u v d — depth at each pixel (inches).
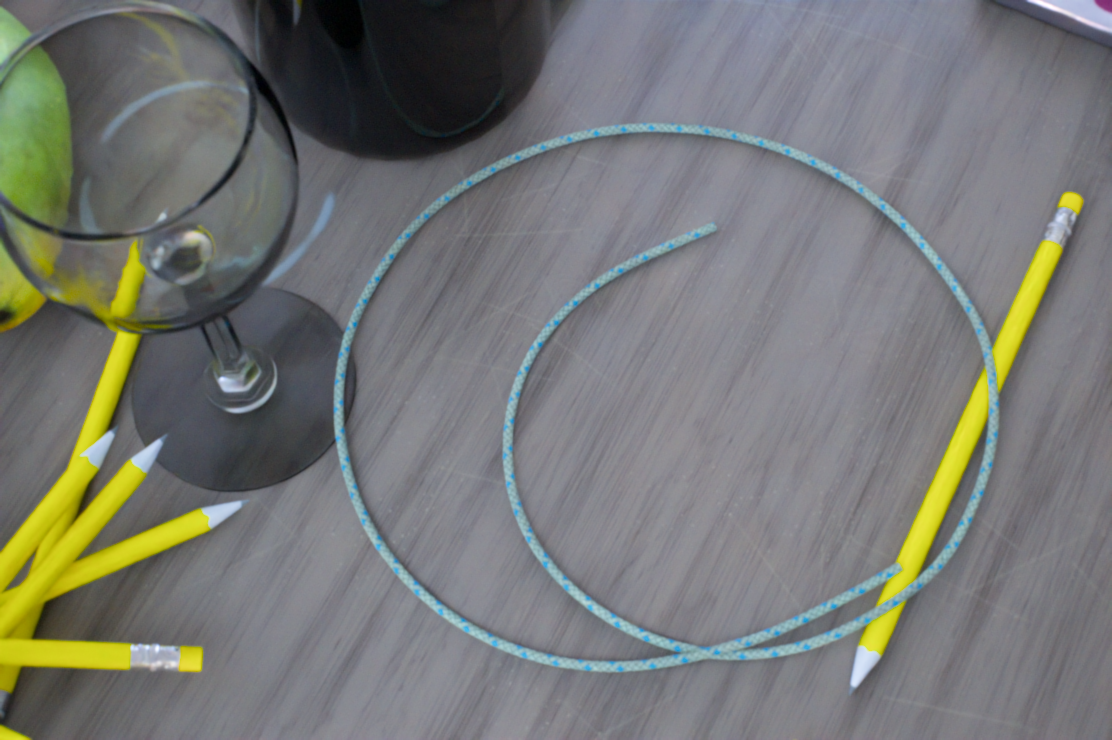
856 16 24.31
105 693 20.60
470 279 22.78
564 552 21.11
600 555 21.07
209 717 20.42
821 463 21.46
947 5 24.32
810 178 23.21
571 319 22.46
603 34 24.36
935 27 24.17
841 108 23.67
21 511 21.65
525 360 22.11
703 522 21.20
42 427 22.13
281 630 20.84
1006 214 22.85
